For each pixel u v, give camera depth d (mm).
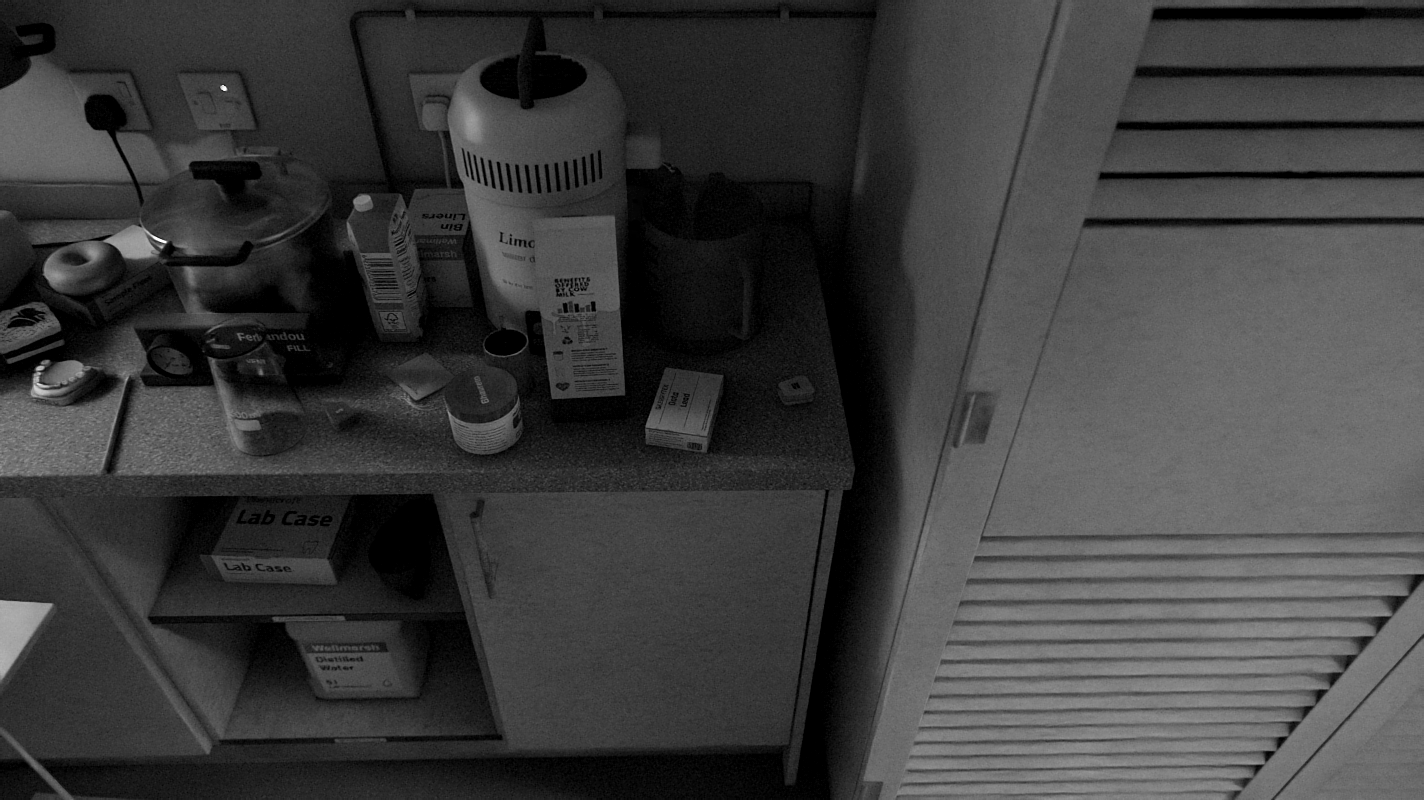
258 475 1137
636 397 1236
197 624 1593
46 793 1764
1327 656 1280
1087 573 1131
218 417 1202
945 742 1416
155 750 1656
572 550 1311
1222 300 856
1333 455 997
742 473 1154
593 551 1313
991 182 838
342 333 1291
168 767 1814
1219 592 1164
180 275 1199
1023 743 1420
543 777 1806
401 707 1722
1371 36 704
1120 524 1066
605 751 1830
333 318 1306
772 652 1493
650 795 1784
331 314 1297
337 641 1603
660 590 1377
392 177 1490
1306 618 1219
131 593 1403
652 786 1796
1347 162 768
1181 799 1549
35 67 1361
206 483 1145
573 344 1118
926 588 1140
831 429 1199
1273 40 703
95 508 1319
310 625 1576
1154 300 854
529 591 1372
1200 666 1280
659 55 1368
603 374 1154
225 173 1194
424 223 1338
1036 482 1016
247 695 1736
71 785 1787
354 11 1317
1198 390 930
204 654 1616
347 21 1326
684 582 1366
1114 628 1217
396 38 1344
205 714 1655
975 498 1031
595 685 1547
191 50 1349
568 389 1165
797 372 1275
